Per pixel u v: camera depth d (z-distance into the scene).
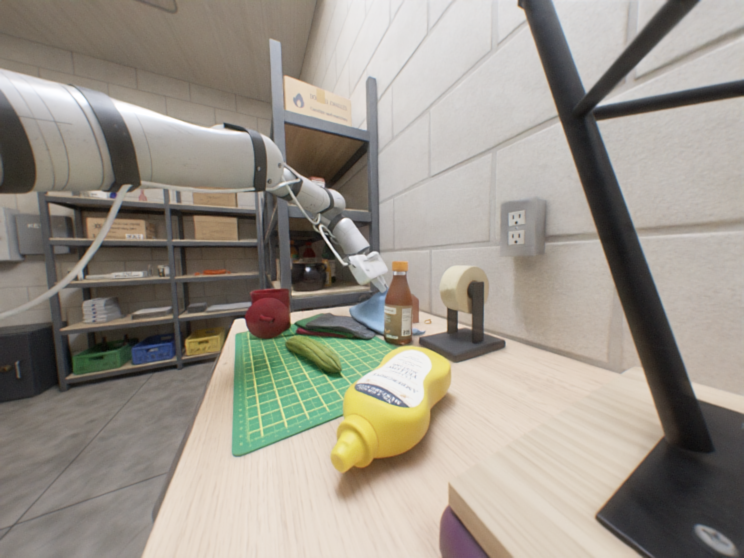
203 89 2.637
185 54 2.234
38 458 1.289
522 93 0.481
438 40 0.684
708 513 0.114
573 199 0.413
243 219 2.882
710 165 0.288
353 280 1.395
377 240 1.059
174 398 1.829
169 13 1.863
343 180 1.463
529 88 0.469
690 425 0.143
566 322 0.433
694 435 0.142
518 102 0.489
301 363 0.422
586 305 0.405
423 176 0.776
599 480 0.136
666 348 0.150
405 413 0.216
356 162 1.267
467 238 0.626
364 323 0.595
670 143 0.315
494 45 0.532
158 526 0.169
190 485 0.199
